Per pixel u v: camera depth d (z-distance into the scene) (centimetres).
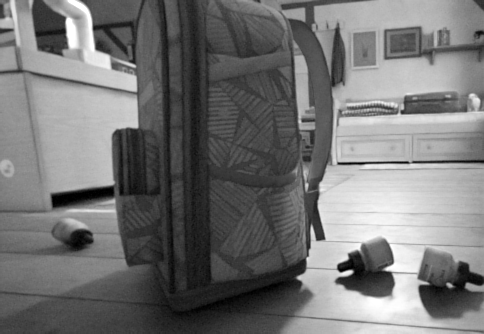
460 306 37.8
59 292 44.0
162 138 34.3
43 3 442.6
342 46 391.3
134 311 38.3
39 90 103.0
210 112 35.7
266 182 35.7
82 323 35.9
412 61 391.7
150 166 34.9
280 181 36.7
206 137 35.6
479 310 36.8
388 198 115.5
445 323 34.3
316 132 54.1
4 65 97.9
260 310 37.9
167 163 33.5
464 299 39.4
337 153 325.2
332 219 84.2
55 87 107.7
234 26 36.4
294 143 42.8
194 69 34.3
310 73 54.4
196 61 34.2
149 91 38.7
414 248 59.2
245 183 35.3
